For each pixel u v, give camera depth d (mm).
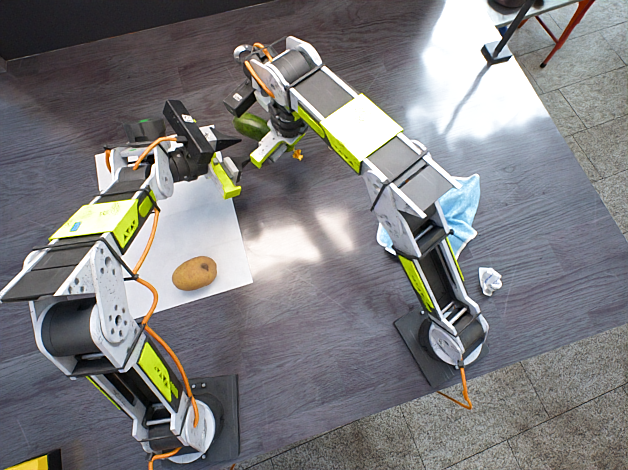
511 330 668
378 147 371
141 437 450
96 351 325
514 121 819
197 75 856
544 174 775
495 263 710
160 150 499
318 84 415
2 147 789
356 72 862
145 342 390
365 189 761
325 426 614
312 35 899
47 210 741
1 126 807
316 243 721
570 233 731
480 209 747
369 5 933
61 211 741
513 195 758
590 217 743
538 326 671
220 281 694
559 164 783
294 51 426
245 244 720
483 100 837
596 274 704
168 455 482
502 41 842
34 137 798
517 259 713
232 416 605
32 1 760
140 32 899
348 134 380
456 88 848
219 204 747
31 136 799
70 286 282
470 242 724
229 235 725
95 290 313
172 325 668
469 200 718
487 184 766
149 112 821
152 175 476
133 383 444
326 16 920
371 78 856
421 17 920
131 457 598
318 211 744
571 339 663
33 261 314
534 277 701
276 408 623
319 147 794
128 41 889
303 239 724
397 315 676
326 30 904
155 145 483
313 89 412
